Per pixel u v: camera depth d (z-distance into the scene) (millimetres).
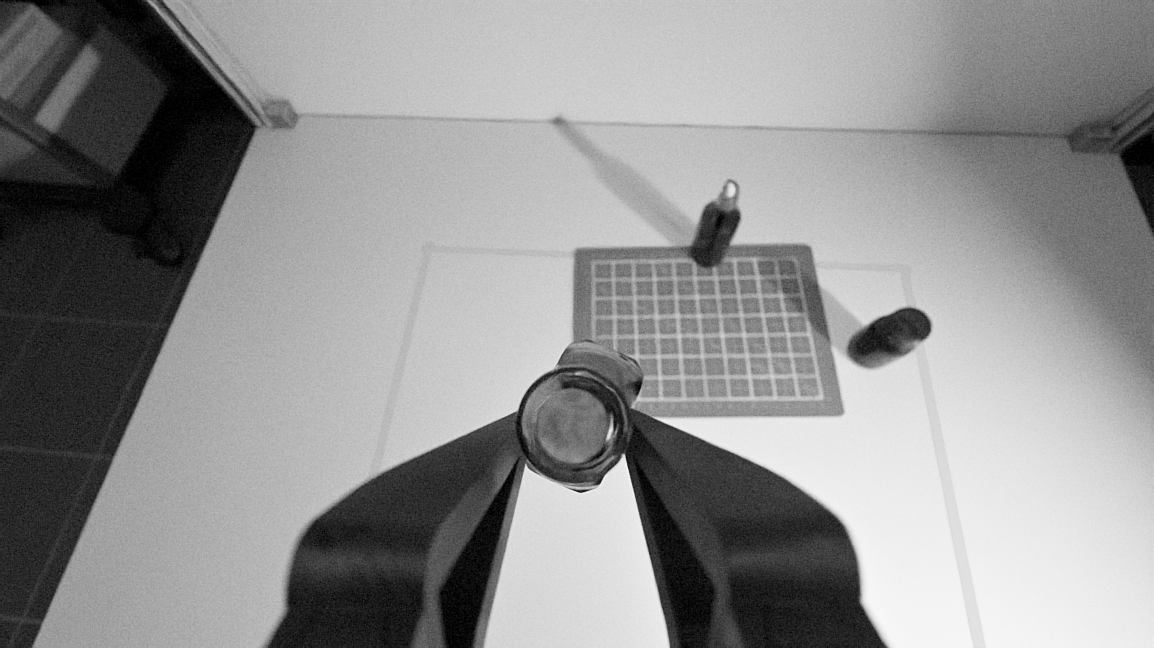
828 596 66
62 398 1408
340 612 65
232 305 607
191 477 528
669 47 575
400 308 595
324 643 61
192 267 1561
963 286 574
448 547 74
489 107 684
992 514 480
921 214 614
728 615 66
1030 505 482
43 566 1236
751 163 656
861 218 615
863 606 66
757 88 619
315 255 630
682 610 95
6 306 1535
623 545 484
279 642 61
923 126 654
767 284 583
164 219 1639
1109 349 538
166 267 1565
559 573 477
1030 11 504
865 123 657
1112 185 618
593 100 658
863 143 660
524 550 486
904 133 664
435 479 86
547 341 570
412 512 73
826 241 605
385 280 611
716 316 570
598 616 461
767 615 64
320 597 65
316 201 663
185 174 1710
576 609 464
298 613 65
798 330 559
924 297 571
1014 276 576
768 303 573
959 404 522
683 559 104
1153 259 577
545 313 584
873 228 609
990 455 501
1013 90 592
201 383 569
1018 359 538
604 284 592
